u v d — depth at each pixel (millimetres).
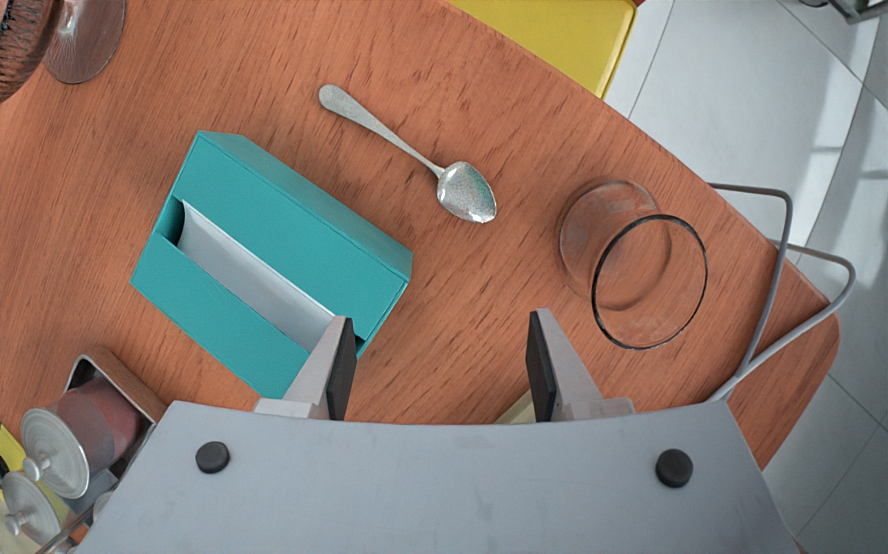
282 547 54
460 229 239
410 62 248
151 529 61
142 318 324
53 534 269
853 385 459
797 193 569
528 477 52
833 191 518
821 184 536
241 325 227
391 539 51
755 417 156
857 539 385
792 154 575
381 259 200
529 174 224
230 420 81
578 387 80
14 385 389
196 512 63
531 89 222
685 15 687
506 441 59
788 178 581
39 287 366
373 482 61
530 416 210
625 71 756
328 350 119
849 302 485
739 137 641
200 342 237
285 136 279
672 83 710
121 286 330
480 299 235
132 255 325
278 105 280
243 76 289
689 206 184
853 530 397
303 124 274
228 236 227
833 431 474
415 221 249
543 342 99
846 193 499
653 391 190
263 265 223
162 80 312
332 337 125
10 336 386
